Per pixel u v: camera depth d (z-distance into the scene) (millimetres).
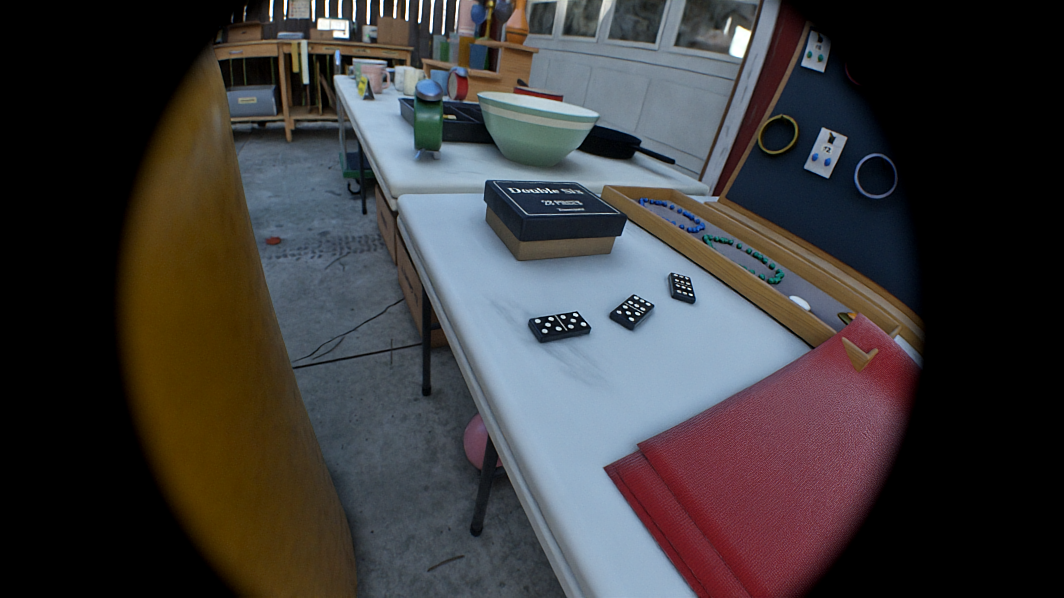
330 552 503
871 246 446
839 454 214
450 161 635
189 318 205
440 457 950
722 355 296
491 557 767
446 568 733
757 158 589
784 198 553
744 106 1548
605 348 279
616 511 175
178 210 189
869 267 449
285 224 1846
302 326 1257
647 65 2202
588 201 411
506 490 905
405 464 916
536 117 592
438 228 404
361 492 834
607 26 2434
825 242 502
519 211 350
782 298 348
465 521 824
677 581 149
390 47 3032
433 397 1107
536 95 1155
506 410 221
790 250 517
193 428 206
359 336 1267
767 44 1375
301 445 434
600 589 148
